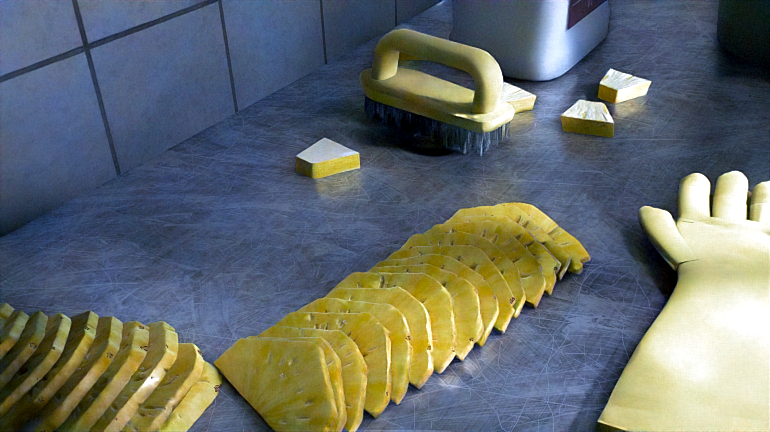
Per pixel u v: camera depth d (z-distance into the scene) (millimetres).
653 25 910
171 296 499
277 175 631
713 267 484
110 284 512
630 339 450
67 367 411
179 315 482
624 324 461
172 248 545
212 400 419
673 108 715
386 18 962
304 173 628
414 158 649
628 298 482
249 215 580
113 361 420
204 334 466
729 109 709
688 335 431
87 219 582
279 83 821
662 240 506
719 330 431
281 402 401
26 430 389
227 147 677
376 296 460
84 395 401
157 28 664
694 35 876
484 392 418
